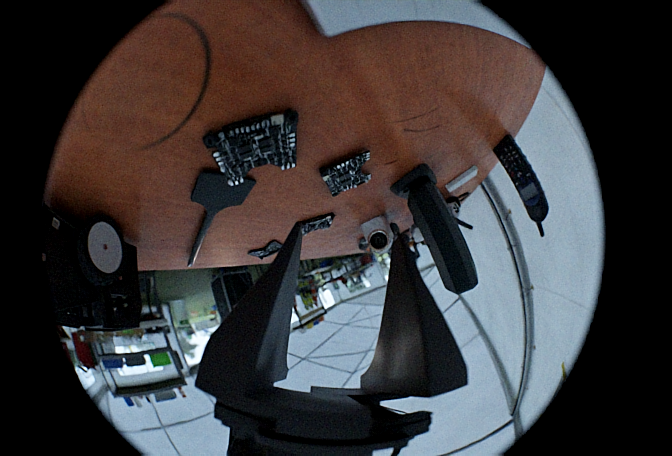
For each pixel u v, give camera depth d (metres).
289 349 5.131
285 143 0.085
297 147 0.098
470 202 0.680
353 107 0.081
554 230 0.136
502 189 0.345
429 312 0.057
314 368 4.034
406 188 0.197
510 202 0.324
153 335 2.523
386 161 0.148
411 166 0.173
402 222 0.485
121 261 0.063
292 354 4.715
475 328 1.468
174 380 1.212
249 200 0.129
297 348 5.206
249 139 0.073
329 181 0.139
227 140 0.067
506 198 0.341
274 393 0.051
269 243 0.229
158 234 0.105
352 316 8.050
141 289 1.433
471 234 0.872
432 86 0.070
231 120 0.063
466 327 1.680
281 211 0.167
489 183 0.410
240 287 2.636
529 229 0.255
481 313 1.138
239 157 0.080
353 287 10.080
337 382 3.354
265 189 0.125
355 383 2.954
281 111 0.070
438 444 0.378
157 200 0.078
